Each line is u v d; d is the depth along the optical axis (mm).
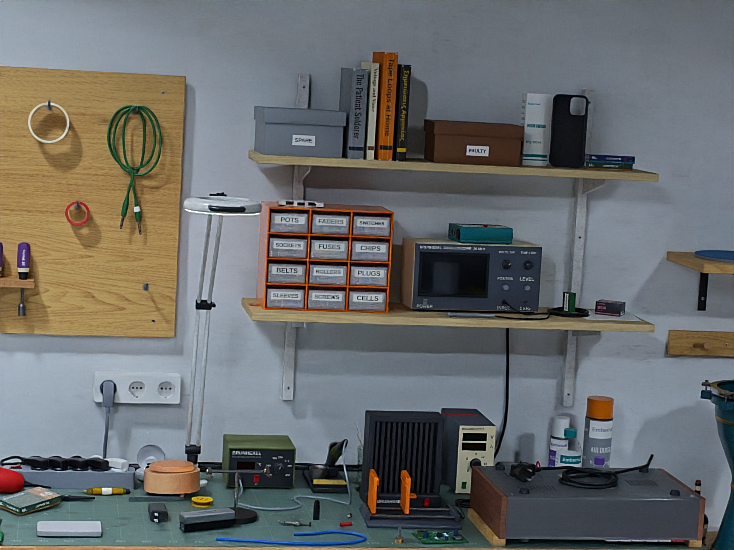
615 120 4096
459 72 4015
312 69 3954
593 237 4124
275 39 3930
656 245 4154
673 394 4211
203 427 4018
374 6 3960
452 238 3964
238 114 3937
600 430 4023
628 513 3486
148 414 3991
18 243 3859
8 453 3946
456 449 3865
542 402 4155
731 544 3955
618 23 4066
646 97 4102
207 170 3942
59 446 3965
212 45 3907
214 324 3991
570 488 3534
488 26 4012
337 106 3975
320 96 3965
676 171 4139
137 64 3883
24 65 3840
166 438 4006
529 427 4158
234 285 3987
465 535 3532
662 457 4228
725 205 4172
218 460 4034
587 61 4065
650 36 4084
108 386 3906
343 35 3956
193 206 3264
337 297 3811
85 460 3740
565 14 4041
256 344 4014
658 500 3494
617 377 4180
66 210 3831
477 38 4012
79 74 3834
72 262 3886
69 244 3879
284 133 3762
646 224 4143
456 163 3842
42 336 3925
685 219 4158
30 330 3889
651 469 3748
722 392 3908
